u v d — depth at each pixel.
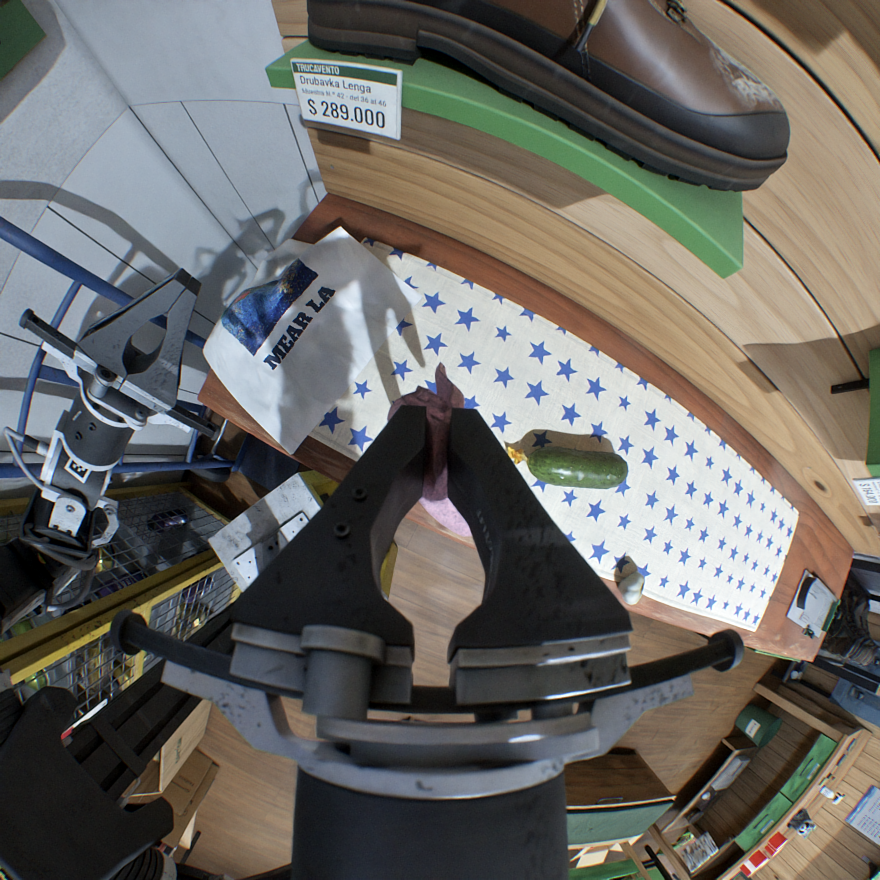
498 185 0.308
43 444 0.141
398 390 0.423
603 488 0.406
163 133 0.341
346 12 0.080
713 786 1.039
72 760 0.063
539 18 0.068
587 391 0.444
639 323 0.411
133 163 0.354
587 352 0.448
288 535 0.703
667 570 0.443
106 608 0.371
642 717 1.236
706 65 0.059
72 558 0.180
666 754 1.237
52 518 0.149
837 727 0.600
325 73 0.110
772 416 0.383
